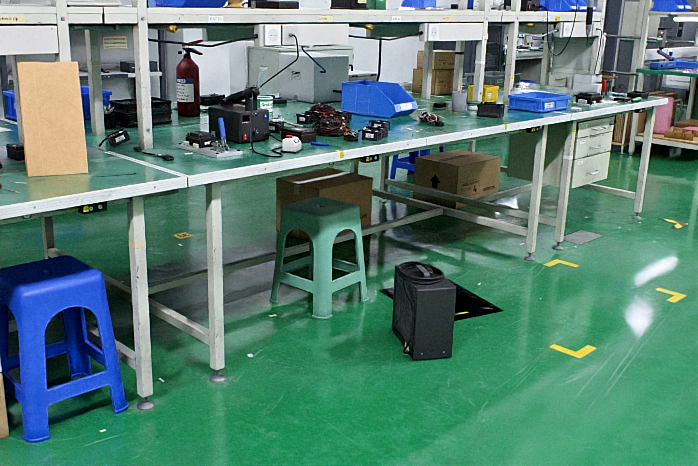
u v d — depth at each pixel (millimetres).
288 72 4348
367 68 8115
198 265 4050
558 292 3808
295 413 2642
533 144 4535
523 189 5218
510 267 4147
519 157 4620
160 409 2644
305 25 3317
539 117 3962
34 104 2406
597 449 2477
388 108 3785
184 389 2782
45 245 3729
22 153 2655
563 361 3078
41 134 2423
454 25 4021
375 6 3724
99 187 2320
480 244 4524
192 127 3400
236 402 2703
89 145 2947
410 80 8636
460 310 3545
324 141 3150
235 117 3023
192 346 3122
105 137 3116
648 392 2850
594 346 3220
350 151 2986
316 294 3404
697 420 2666
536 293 3788
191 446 2434
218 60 6466
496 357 3097
